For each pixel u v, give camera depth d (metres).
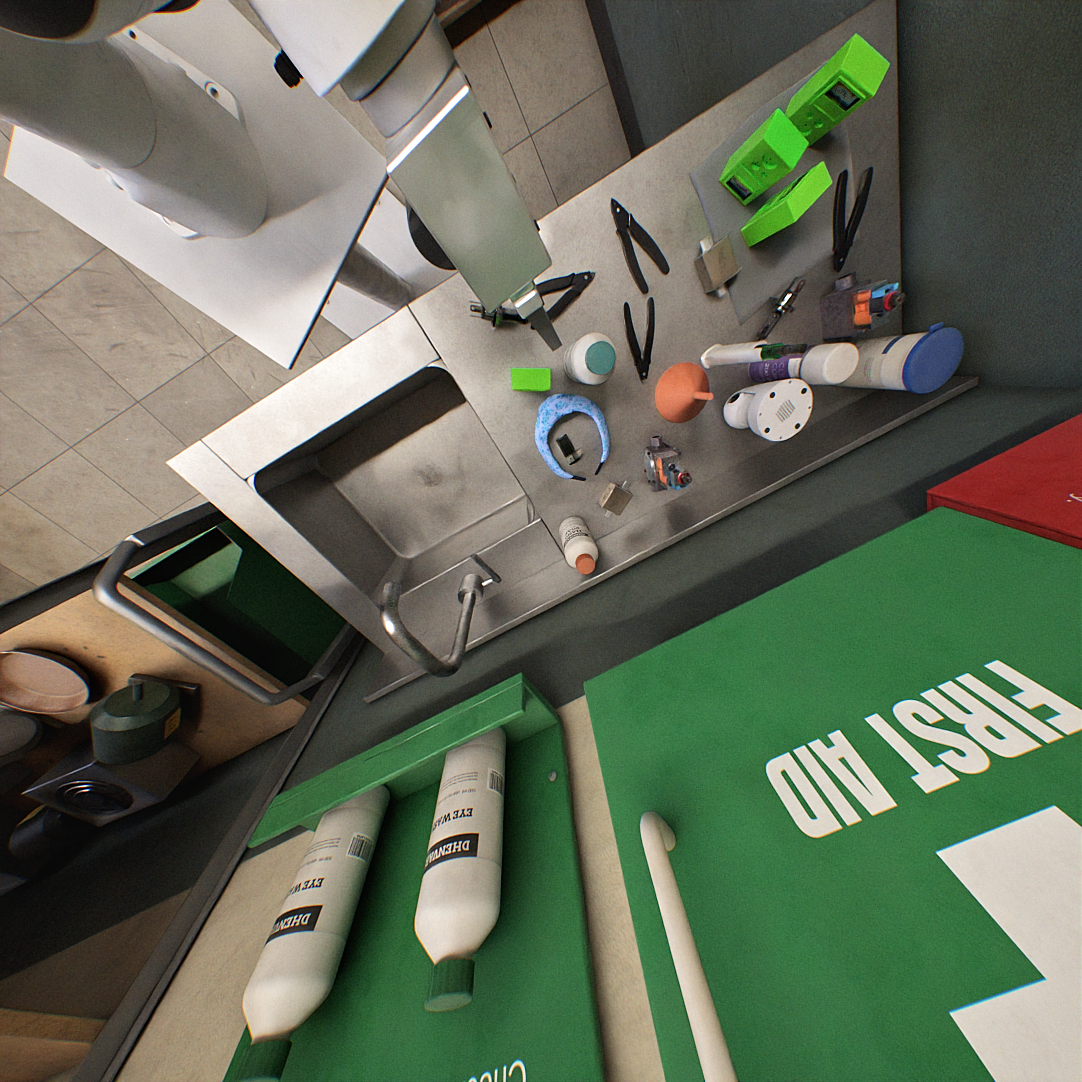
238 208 0.442
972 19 0.393
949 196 0.481
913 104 0.469
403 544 0.854
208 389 1.221
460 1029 0.246
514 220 0.201
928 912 0.127
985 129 0.423
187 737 0.700
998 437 0.455
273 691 0.679
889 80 0.462
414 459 0.769
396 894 0.342
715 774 0.192
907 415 0.554
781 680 0.214
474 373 0.546
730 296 0.548
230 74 0.414
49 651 0.577
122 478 1.305
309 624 0.874
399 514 0.819
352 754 0.574
